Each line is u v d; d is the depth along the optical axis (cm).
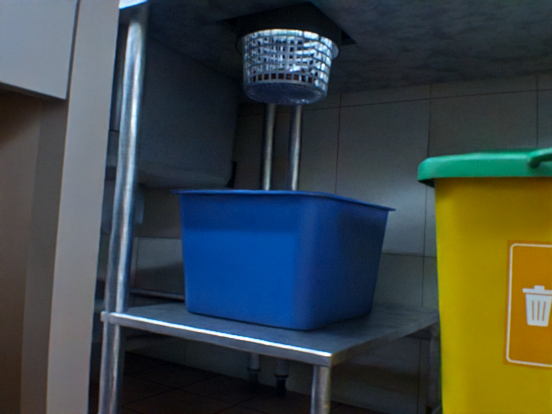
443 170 63.7
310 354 68.1
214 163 129.9
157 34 107.9
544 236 59.1
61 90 42.7
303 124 149.2
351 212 90.8
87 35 44.6
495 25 92.8
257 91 101.3
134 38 91.6
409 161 131.8
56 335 42.6
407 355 127.8
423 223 128.5
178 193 93.9
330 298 87.5
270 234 82.9
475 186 63.3
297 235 80.4
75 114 43.8
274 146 153.8
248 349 73.2
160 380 146.0
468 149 124.4
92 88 45.2
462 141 125.3
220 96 130.3
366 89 138.1
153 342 96.5
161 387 139.6
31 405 43.0
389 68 120.3
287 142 151.5
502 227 61.5
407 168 131.9
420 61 114.4
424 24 95.0
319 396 67.5
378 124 137.1
